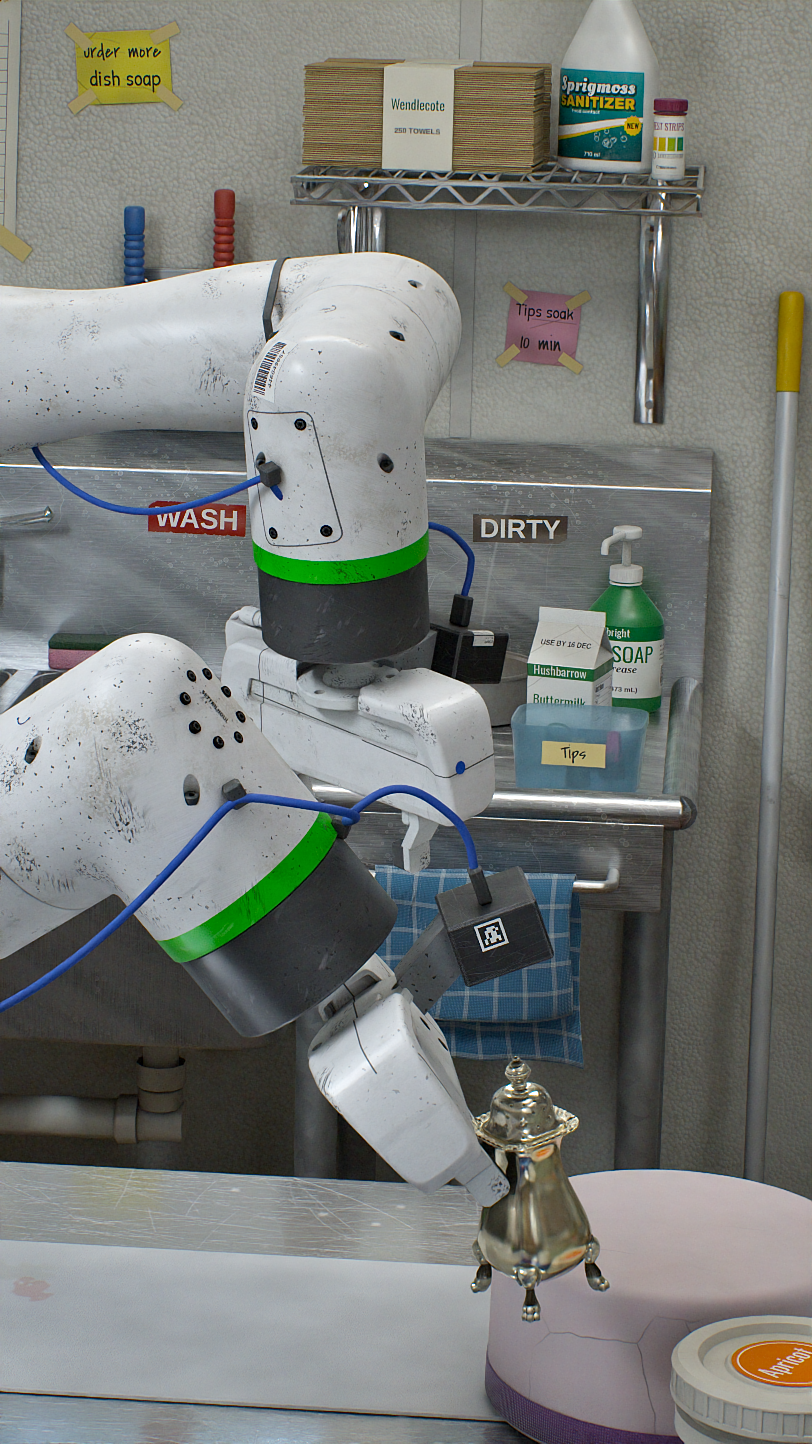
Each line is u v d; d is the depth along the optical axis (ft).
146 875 5.692
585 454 12.692
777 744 12.505
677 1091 13.239
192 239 12.705
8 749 5.748
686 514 12.609
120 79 12.598
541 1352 6.392
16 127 12.663
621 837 11.075
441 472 12.680
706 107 12.446
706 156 12.483
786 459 12.485
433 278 7.274
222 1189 7.670
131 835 5.662
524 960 5.806
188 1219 7.494
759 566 12.783
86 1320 6.934
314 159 11.853
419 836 7.137
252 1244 7.366
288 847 5.707
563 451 12.703
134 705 5.625
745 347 12.617
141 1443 6.420
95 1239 7.372
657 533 12.633
